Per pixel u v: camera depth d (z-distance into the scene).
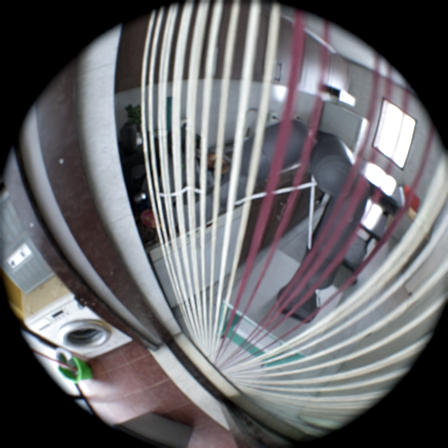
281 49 0.739
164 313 0.950
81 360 0.832
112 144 0.326
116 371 0.953
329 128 2.096
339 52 1.212
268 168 0.433
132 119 0.894
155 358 1.137
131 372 0.991
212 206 0.499
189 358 1.163
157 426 0.504
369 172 0.058
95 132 0.278
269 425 0.717
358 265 1.658
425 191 1.463
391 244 2.192
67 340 0.626
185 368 1.089
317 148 0.363
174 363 1.115
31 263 0.463
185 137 0.915
